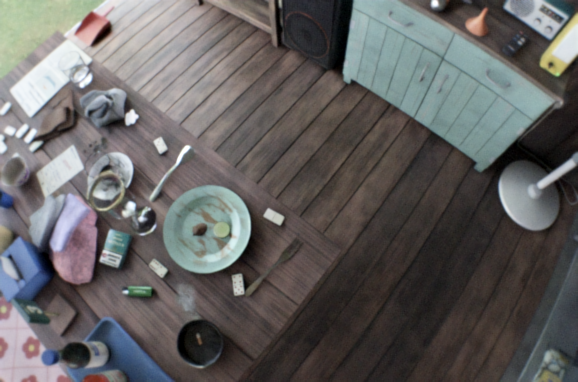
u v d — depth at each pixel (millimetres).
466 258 1569
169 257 845
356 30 1519
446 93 1453
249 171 1738
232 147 1787
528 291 1500
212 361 738
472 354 1410
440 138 1796
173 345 770
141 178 921
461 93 1390
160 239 861
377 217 1648
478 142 1539
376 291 1527
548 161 1721
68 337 769
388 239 1610
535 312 1464
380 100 1881
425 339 1445
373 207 1665
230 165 931
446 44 1248
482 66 1207
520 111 1231
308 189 1701
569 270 1453
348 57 1708
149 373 742
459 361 1402
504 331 1439
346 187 1703
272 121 1838
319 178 1721
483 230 1615
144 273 831
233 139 1803
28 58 1112
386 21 1361
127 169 917
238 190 906
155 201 898
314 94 1897
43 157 954
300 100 1883
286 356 1434
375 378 1393
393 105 1870
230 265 838
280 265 837
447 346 1429
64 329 764
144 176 923
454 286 1524
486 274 1538
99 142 965
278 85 1921
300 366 1418
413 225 1631
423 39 1307
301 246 853
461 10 1182
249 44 2038
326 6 1530
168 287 819
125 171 918
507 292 1503
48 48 1124
